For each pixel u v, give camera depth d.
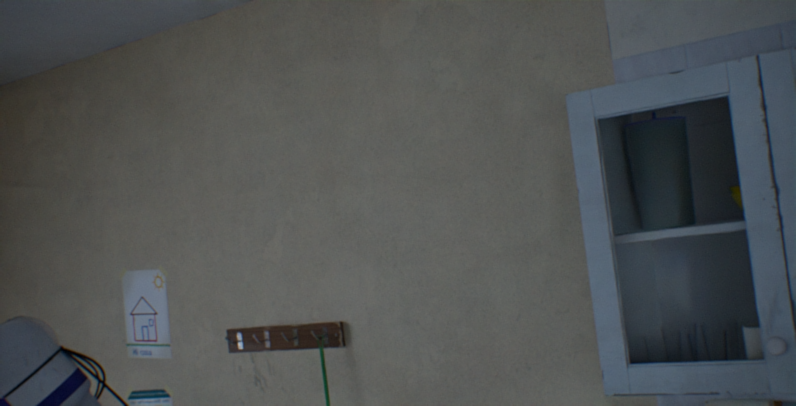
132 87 3.212
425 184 2.570
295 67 2.808
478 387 2.506
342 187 2.729
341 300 2.750
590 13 2.285
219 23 2.972
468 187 2.496
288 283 2.860
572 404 2.357
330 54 2.732
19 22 2.803
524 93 2.393
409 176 2.598
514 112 2.411
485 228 2.473
